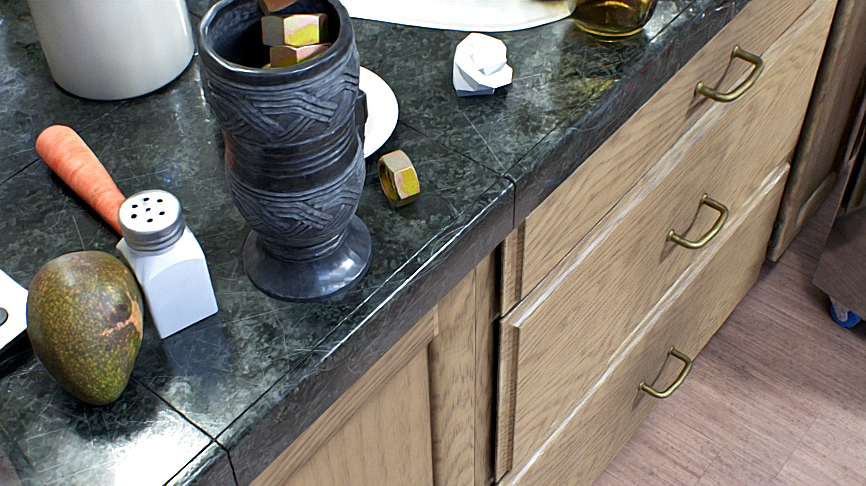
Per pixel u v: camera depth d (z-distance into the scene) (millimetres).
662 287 1364
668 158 1185
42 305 684
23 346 757
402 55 965
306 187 699
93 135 904
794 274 1987
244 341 754
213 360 743
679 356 1528
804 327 1905
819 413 1785
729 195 1415
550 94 922
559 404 1249
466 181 854
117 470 687
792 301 1945
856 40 1606
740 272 1664
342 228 752
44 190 862
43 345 689
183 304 746
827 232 2055
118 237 825
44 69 966
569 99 917
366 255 794
